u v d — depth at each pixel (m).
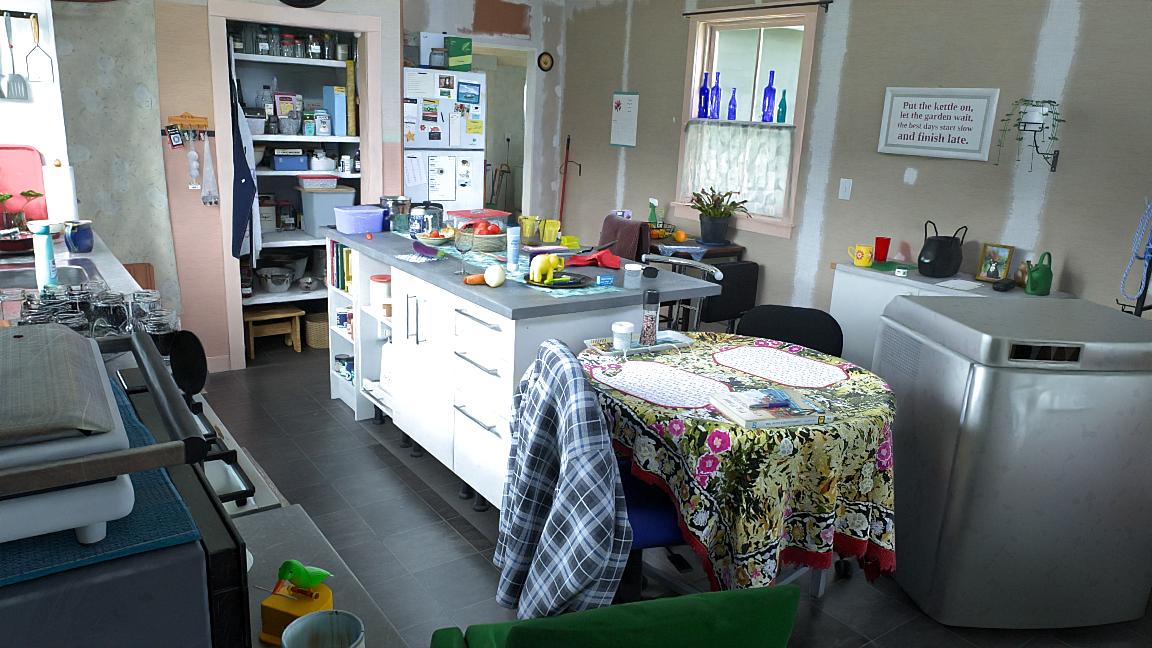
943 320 2.567
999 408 2.364
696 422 2.113
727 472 2.094
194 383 1.125
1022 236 3.827
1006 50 3.792
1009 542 2.473
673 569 2.857
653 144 5.846
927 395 2.624
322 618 0.901
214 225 4.424
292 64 5.194
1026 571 2.501
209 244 4.432
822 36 4.596
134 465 0.596
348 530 3.001
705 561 2.206
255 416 4.008
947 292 3.654
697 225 5.575
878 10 4.298
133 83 4.040
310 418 4.019
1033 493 2.432
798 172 4.832
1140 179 3.411
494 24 6.201
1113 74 3.449
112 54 3.968
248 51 5.047
